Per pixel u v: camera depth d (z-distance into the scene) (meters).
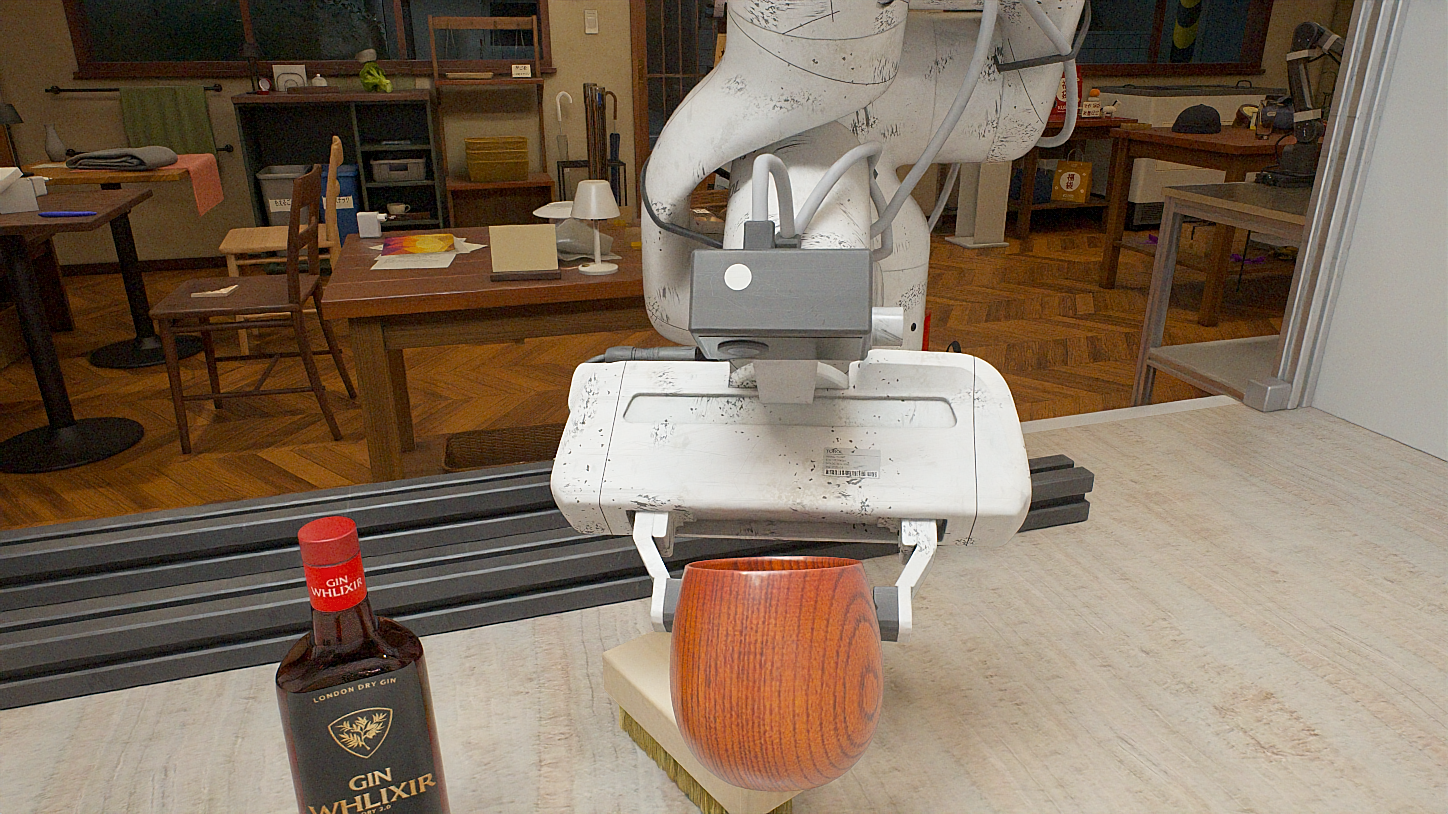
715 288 0.340
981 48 0.442
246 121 4.642
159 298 4.476
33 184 2.771
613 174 5.423
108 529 0.630
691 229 0.534
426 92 4.760
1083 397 3.249
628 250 1.995
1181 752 0.487
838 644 0.320
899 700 0.525
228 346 3.783
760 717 0.312
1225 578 0.644
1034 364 3.577
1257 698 0.527
